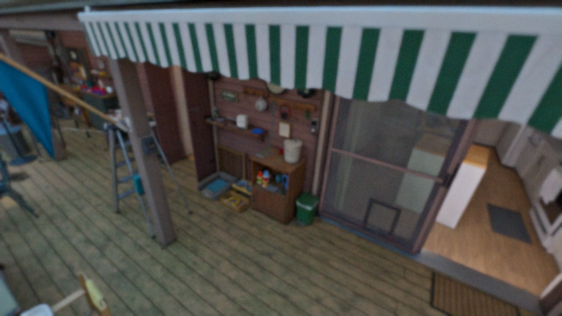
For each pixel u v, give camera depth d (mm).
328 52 694
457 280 2422
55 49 6099
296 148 2710
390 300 2219
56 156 4188
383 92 665
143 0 1163
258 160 2846
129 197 3417
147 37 1132
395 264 2573
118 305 2090
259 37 798
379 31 599
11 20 2732
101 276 2325
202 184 3539
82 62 5390
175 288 2253
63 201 3283
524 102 508
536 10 441
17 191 3434
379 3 642
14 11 2255
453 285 2357
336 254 2668
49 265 2402
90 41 1468
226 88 3263
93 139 5079
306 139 2859
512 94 513
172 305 2112
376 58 633
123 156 4468
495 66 508
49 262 2433
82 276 1379
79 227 2875
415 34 561
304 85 786
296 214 3228
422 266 2559
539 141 3828
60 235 2754
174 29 1005
